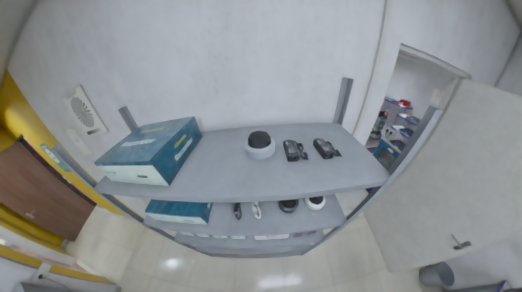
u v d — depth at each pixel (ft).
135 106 1.629
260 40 1.228
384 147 4.757
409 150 0.765
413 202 2.658
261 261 4.246
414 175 2.713
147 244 4.554
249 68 1.443
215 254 4.209
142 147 1.083
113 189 1.065
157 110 1.722
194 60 1.329
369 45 1.149
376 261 3.412
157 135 1.272
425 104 3.213
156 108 1.699
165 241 4.797
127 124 1.718
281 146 1.497
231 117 1.885
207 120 1.900
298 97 1.696
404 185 3.074
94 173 2.850
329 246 4.368
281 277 3.705
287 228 1.763
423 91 3.176
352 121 1.923
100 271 2.987
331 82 1.534
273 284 3.530
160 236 4.966
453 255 1.142
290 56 1.346
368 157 1.208
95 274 2.606
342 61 1.336
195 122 1.667
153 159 0.930
